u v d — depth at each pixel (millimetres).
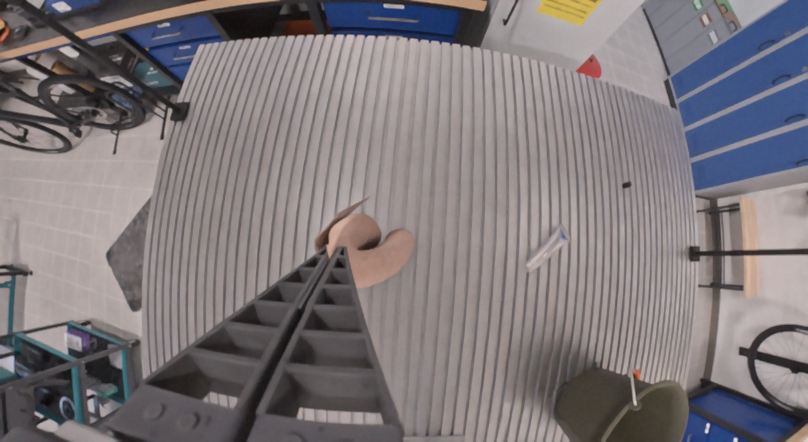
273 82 640
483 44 1186
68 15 541
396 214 618
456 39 895
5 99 1221
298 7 1356
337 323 83
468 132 664
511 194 650
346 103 648
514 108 702
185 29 751
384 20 841
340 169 625
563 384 585
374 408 60
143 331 502
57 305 1086
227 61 647
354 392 58
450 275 608
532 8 907
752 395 1029
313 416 526
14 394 409
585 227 657
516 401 573
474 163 653
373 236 359
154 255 540
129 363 1011
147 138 1369
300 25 1234
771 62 877
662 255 675
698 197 1693
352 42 679
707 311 1567
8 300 997
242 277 562
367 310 581
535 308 623
